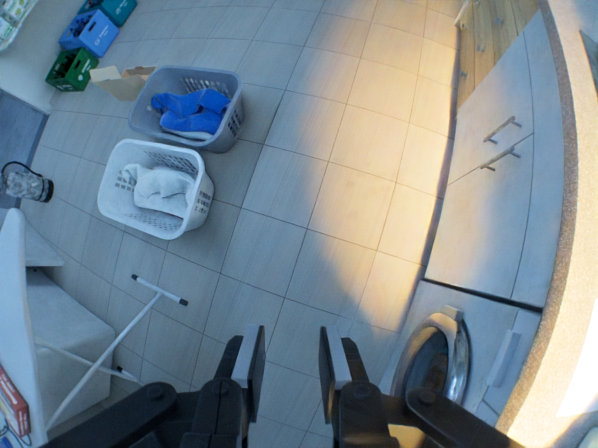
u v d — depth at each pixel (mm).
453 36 1221
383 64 1255
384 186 1201
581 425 214
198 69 1082
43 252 1288
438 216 1158
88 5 1375
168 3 1519
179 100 1178
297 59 1315
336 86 1273
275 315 1208
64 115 1544
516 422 246
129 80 1158
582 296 249
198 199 1135
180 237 1299
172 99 1202
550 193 374
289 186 1253
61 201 1453
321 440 1118
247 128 1307
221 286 1251
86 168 1440
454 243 807
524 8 463
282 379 1176
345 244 1200
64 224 1429
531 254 403
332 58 1292
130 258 1329
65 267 1399
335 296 1184
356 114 1247
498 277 502
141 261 1318
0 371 392
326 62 1293
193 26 1443
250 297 1229
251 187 1275
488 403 387
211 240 1277
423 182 1179
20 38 958
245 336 97
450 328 629
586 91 268
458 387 493
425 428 52
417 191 1180
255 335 98
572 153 283
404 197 1185
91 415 1085
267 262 1234
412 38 1250
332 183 1231
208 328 1240
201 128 1201
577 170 269
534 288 367
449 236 866
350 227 1204
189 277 1275
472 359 533
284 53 1329
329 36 1309
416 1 1271
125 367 1282
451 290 782
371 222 1194
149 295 1296
